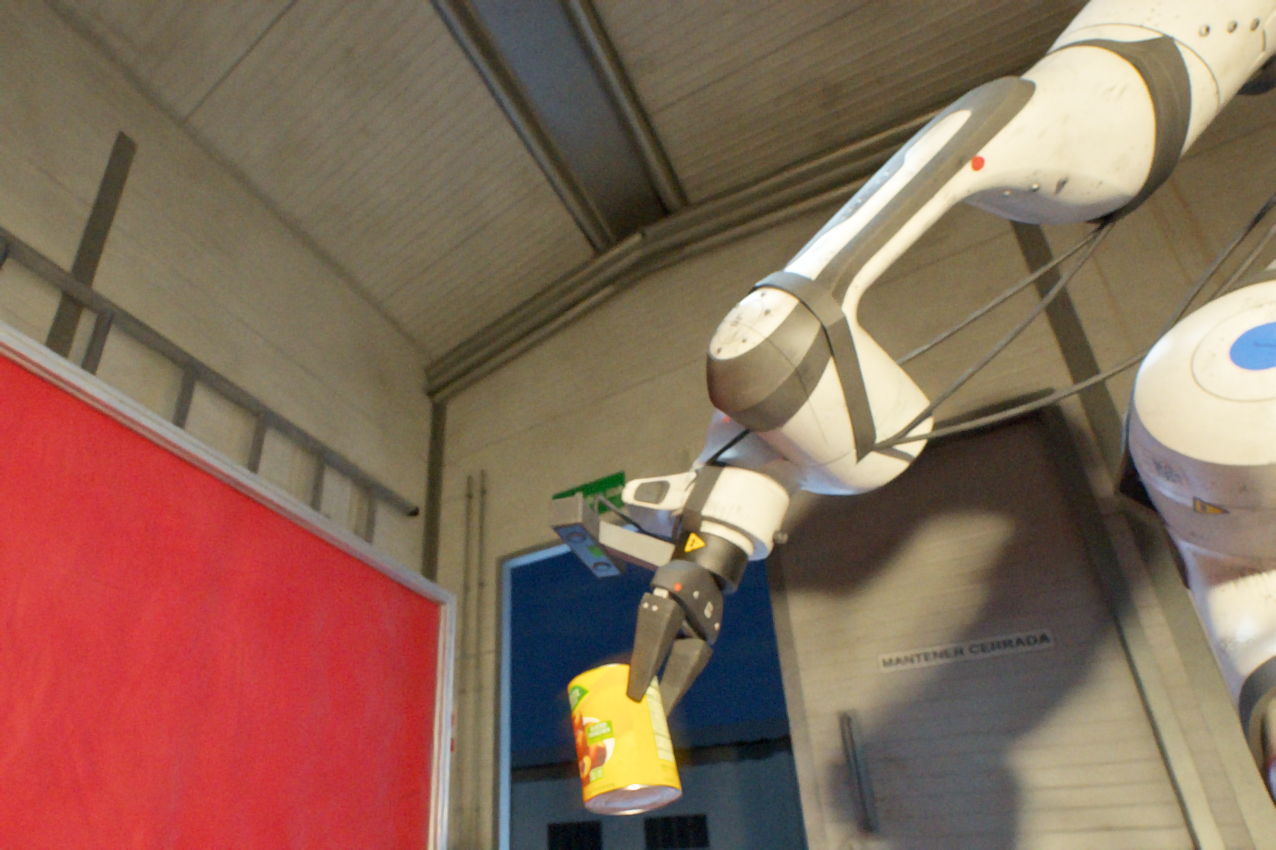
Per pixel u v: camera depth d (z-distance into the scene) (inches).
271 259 109.00
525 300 131.66
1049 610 73.27
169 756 41.70
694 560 22.85
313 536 55.82
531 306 127.64
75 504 40.19
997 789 70.72
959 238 89.43
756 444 22.88
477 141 106.19
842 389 18.76
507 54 96.57
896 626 81.05
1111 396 74.05
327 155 105.67
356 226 115.76
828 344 18.14
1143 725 66.08
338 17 91.13
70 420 40.98
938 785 73.64
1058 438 75.48
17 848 34.25
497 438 126.18
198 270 96.59
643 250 114.15
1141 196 18.43
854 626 83.70
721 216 106.77
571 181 110.13
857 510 88.06
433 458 133.63
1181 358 13.34
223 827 43.85
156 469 45.23
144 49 91.92
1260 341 12.35
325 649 54.54
